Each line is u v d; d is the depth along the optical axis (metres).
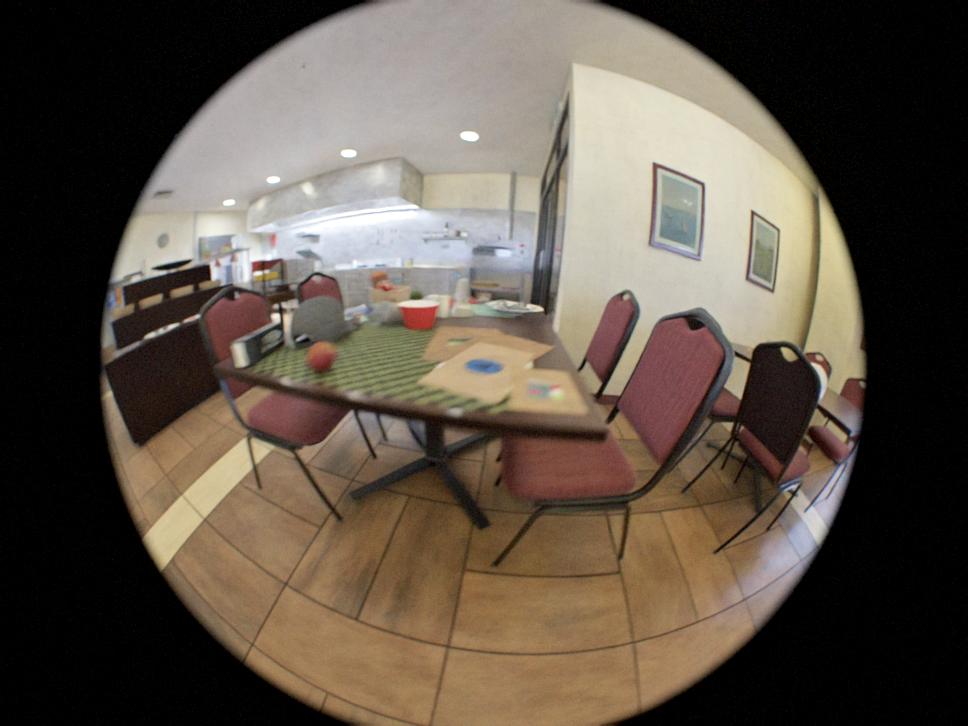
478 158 3.170
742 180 0.996
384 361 0.546
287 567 0.567
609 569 0.701
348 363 0.521
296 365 0.489
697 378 0.522
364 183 3.189
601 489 0.595
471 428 0.383
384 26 0.514
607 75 0.904
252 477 0.894
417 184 3.782
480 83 1.326
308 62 0.630
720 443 1.369
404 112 1.769
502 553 0.706
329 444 1.265
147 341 0.731
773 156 0.722
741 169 0.952
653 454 0.611
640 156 1.177
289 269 2.253
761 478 0.945
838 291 0.651
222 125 0.806
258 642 0.244
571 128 1.264
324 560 0.652
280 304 2.896
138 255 1.315
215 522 0.576
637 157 1.186
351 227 4.454
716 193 1.133
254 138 1.349
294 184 3.207
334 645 0.365
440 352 0.611
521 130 2.186
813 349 1.074
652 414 0.669
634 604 0.538
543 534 0.885
